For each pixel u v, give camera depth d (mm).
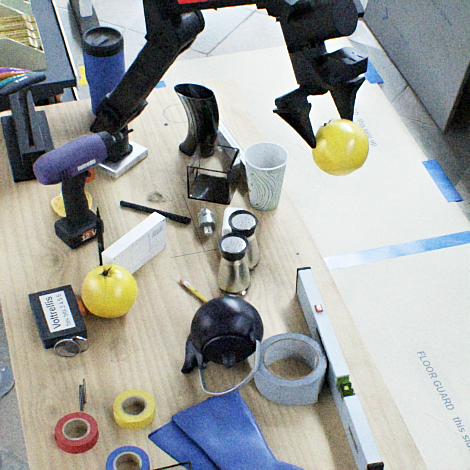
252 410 1639
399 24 3639
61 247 1901
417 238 3043
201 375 1659
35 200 1993
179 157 2090
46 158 1768
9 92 1904
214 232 1933
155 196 2005
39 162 1767
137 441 1595
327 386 1675
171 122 2173
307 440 1599
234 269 1768
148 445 1590
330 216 3109
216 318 1634
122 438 1599
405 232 3061
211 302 1659
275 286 1834
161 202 1992
